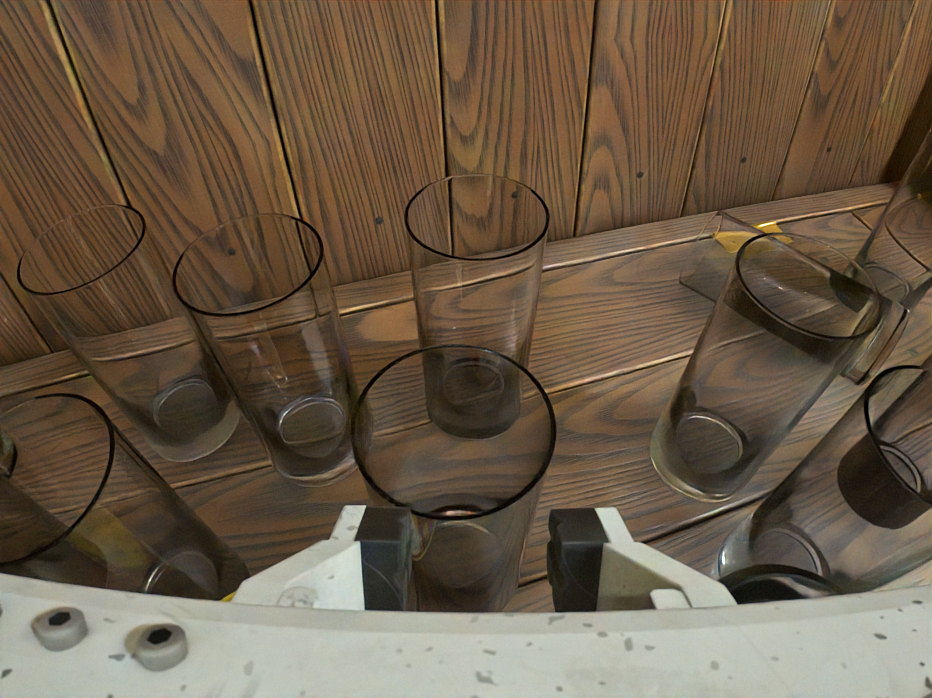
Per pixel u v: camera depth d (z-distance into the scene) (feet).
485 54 1.123
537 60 1.164
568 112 1.272
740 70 1.317
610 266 1.440
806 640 0.204
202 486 1.032
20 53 0.834
